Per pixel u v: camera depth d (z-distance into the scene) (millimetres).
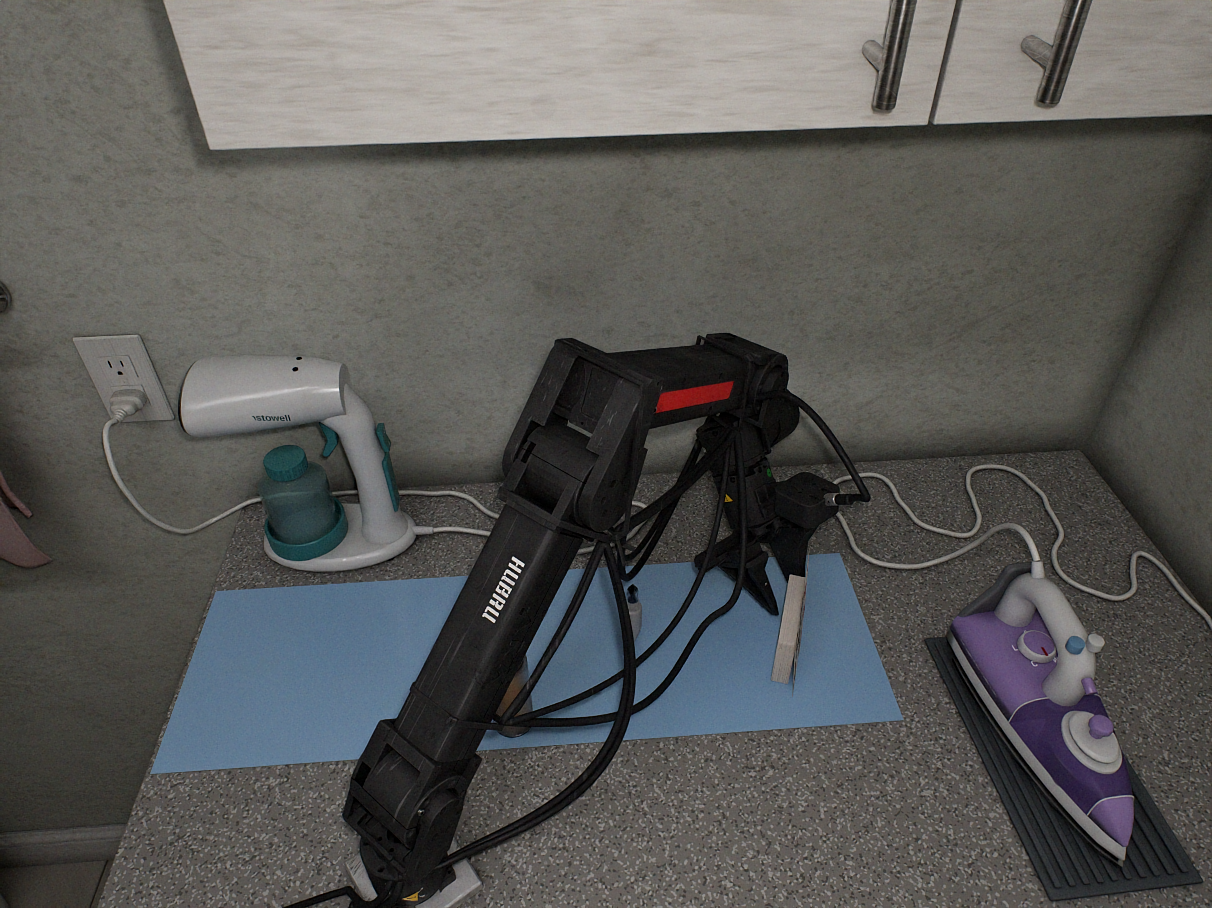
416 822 602
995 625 811
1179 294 941
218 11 448
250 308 904
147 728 1376
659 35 472
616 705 820
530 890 690
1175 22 488
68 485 1041
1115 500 1032
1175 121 847
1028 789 748
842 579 939
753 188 860
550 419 654
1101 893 681
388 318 924
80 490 1047
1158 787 753
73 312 892
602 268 905
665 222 876
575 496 591
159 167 802
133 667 1274
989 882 692
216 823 735
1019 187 880
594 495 585
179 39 456
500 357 968
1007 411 1076
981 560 960
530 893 688
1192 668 847
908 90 502
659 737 793
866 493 726
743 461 771
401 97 483
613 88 488
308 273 883
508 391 999
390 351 952
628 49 475
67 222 830
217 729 804
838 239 903
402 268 888
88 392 957
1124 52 497
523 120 496
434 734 606
